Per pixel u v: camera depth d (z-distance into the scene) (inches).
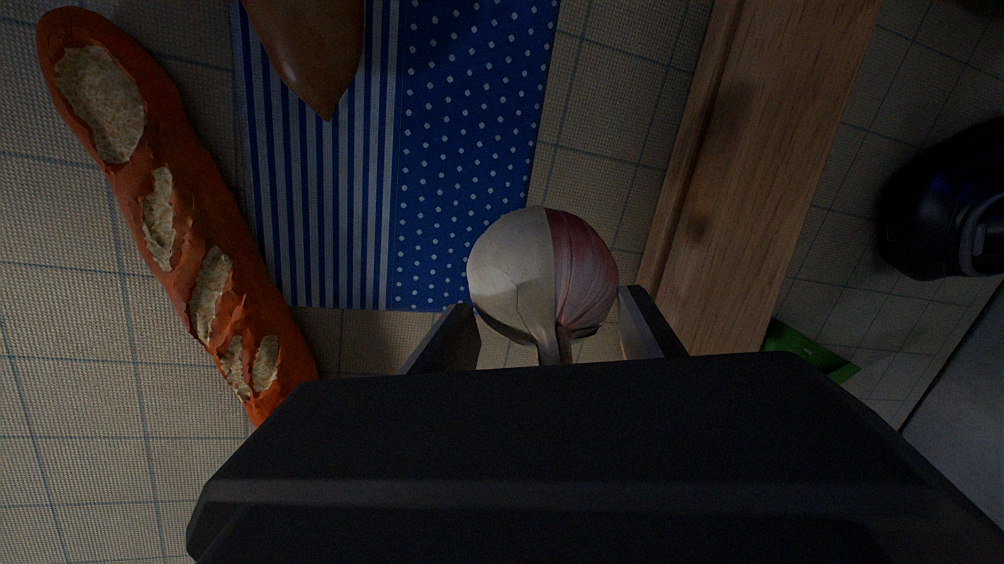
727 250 7.01
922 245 8.83
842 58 6.05
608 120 7.37
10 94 5.45
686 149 7.37
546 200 7.72
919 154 9.23
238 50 5.79
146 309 6.93
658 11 6.81
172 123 5.42
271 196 6.64
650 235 8.35
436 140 6.85
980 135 8.49
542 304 4.32
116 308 6.82
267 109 6.15
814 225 9.39
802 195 6.89
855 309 10.84
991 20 8.26
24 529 8.07
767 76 5.91
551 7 6.43
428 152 6.90
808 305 10.39
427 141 6.83
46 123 5.65
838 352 11.40
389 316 7.97
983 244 8.22
